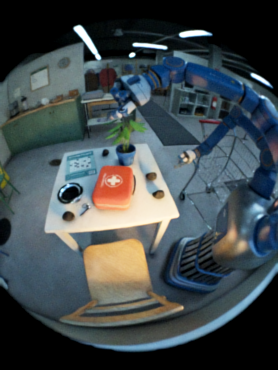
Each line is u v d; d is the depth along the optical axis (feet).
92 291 1.996
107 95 7.789
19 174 6.411
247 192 1.530
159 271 3.541
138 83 0.946
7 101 5.676
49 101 7.162
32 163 7.105
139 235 4.386
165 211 2.212
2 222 4.062
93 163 3.034
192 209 5.091
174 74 0.935
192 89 10.729
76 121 7.591
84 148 8.012
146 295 1.990
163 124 10.713
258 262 1.110
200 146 2.617
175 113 12.654
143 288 2.098
